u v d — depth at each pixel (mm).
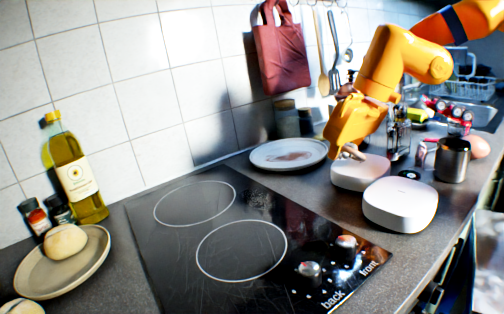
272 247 382
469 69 1369
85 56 501
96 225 485
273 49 685
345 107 389
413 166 536
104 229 467
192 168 730
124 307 311
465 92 1073
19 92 439
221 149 766
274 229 422
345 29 915
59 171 462
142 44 564
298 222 428
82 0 456
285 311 274
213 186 604
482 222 438
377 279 293
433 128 728
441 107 541
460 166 419
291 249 371
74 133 534
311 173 595
